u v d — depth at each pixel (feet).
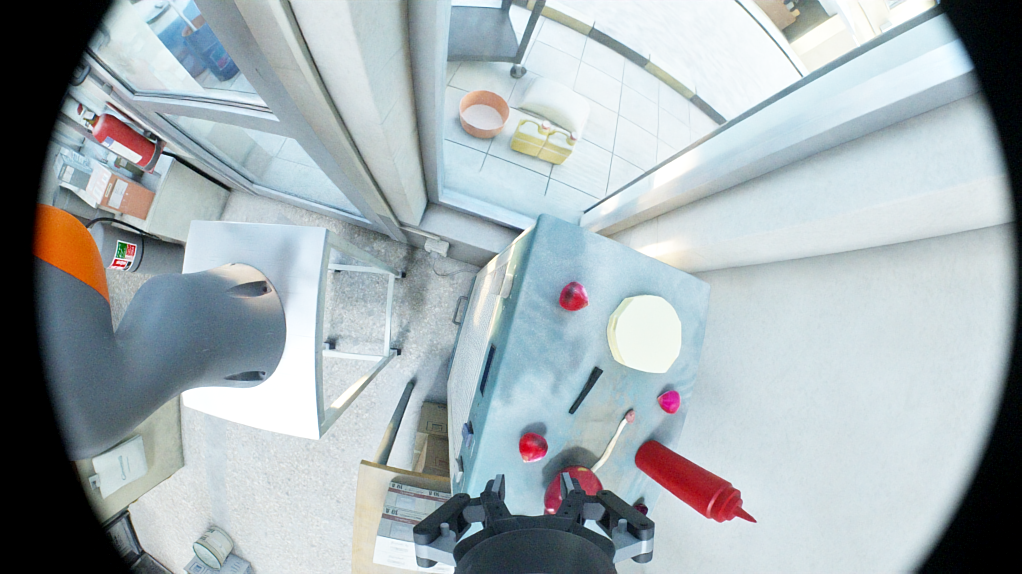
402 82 1.039
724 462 1.134
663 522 1.278
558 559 0.207
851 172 0.602
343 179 1.858
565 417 1.085
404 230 3.158
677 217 1.687
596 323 1.171
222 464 2.538
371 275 3.955
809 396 0.841
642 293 1.264
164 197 1.769
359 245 3.935
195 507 1.934
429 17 0.761
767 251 1.174
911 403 0.343
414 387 3.969
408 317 4.068
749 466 0.983
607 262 1.219
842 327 0.779
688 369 1.322
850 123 0.530
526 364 1.060
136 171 1.337
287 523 2.780
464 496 0.481
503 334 1.195
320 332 1.348
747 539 0.751
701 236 1.438
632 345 1.133
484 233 3.071
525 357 1.062
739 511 0.612
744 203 1.170
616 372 1.179
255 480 2.753
